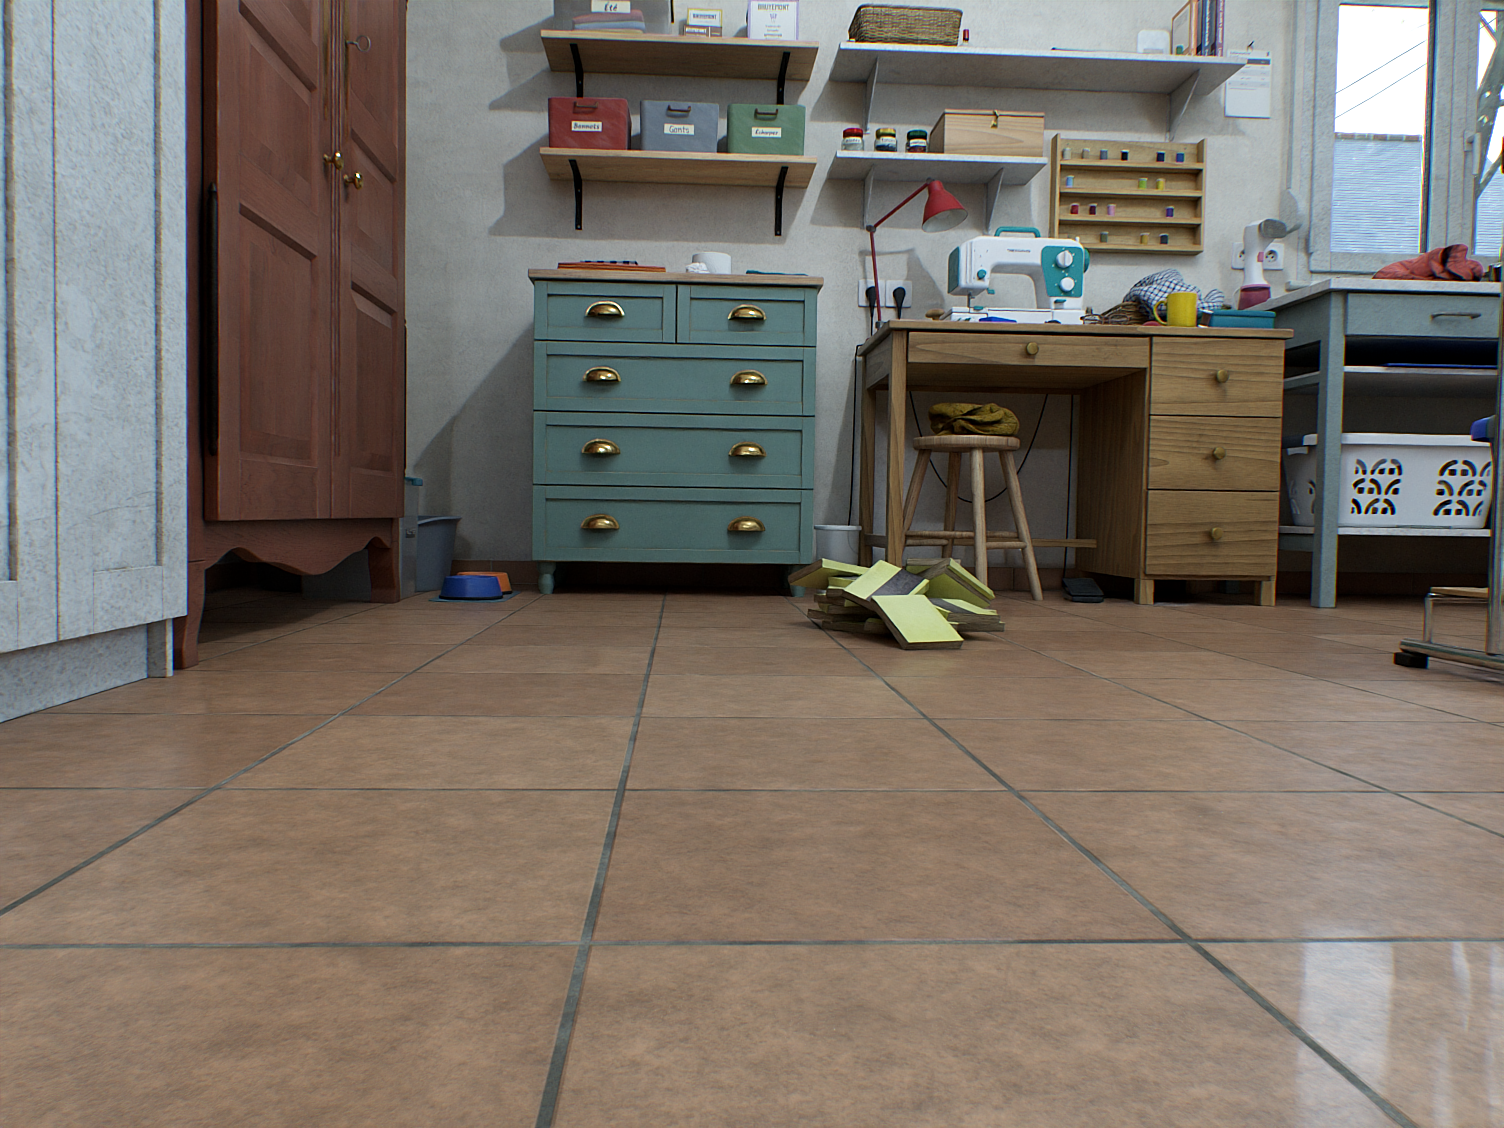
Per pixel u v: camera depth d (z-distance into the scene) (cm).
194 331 157.2
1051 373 312.7
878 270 350.3
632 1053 47.4
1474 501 317.8
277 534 191.4
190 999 51.9
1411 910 66.5
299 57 191.1
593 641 197.1
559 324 301.6
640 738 113.3
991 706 135.9
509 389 345.7
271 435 181.2
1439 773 103.2
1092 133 352.1
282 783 92.6
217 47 158.3
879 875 71.3
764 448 305.9
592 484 303.0
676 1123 42.0
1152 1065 47.1
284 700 132.2
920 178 346.1
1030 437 354.9
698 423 303.9
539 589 308.1
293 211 189.2
